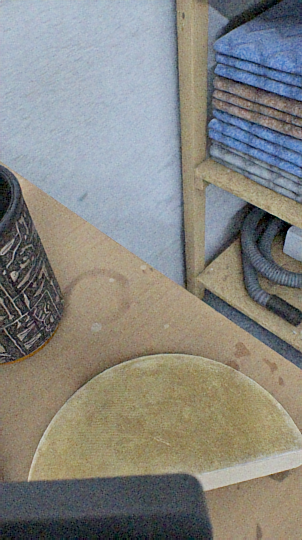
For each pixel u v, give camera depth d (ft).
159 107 2.667
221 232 4.285
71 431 0.710
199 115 2.712
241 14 2.790
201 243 3.668
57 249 1.110
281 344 3.921
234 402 0.719
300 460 0.699
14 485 0.181
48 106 2.077
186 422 0.702
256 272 3.781
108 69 2.229
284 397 0.807
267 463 0.673
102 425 0.711
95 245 1.106
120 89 2.358
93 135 2.385
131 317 0.955
